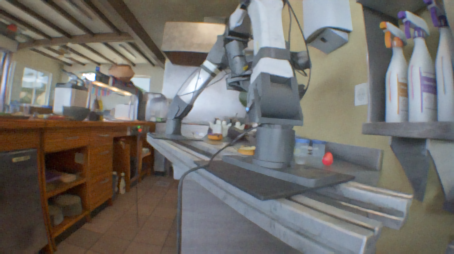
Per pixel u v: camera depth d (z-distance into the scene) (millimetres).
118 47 5570
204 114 4087
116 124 1926
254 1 392
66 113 1279
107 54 6219
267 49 349
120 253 1156
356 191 242
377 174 569
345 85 850
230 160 369
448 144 285
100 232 1349
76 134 1279
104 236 1310
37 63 5586
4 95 810
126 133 2283
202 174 385
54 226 1033
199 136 3504
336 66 930
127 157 2404
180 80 4065
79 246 1082
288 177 264
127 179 2397
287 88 337
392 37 433
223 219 536
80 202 1357
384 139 584
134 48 5446
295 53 744
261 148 315
